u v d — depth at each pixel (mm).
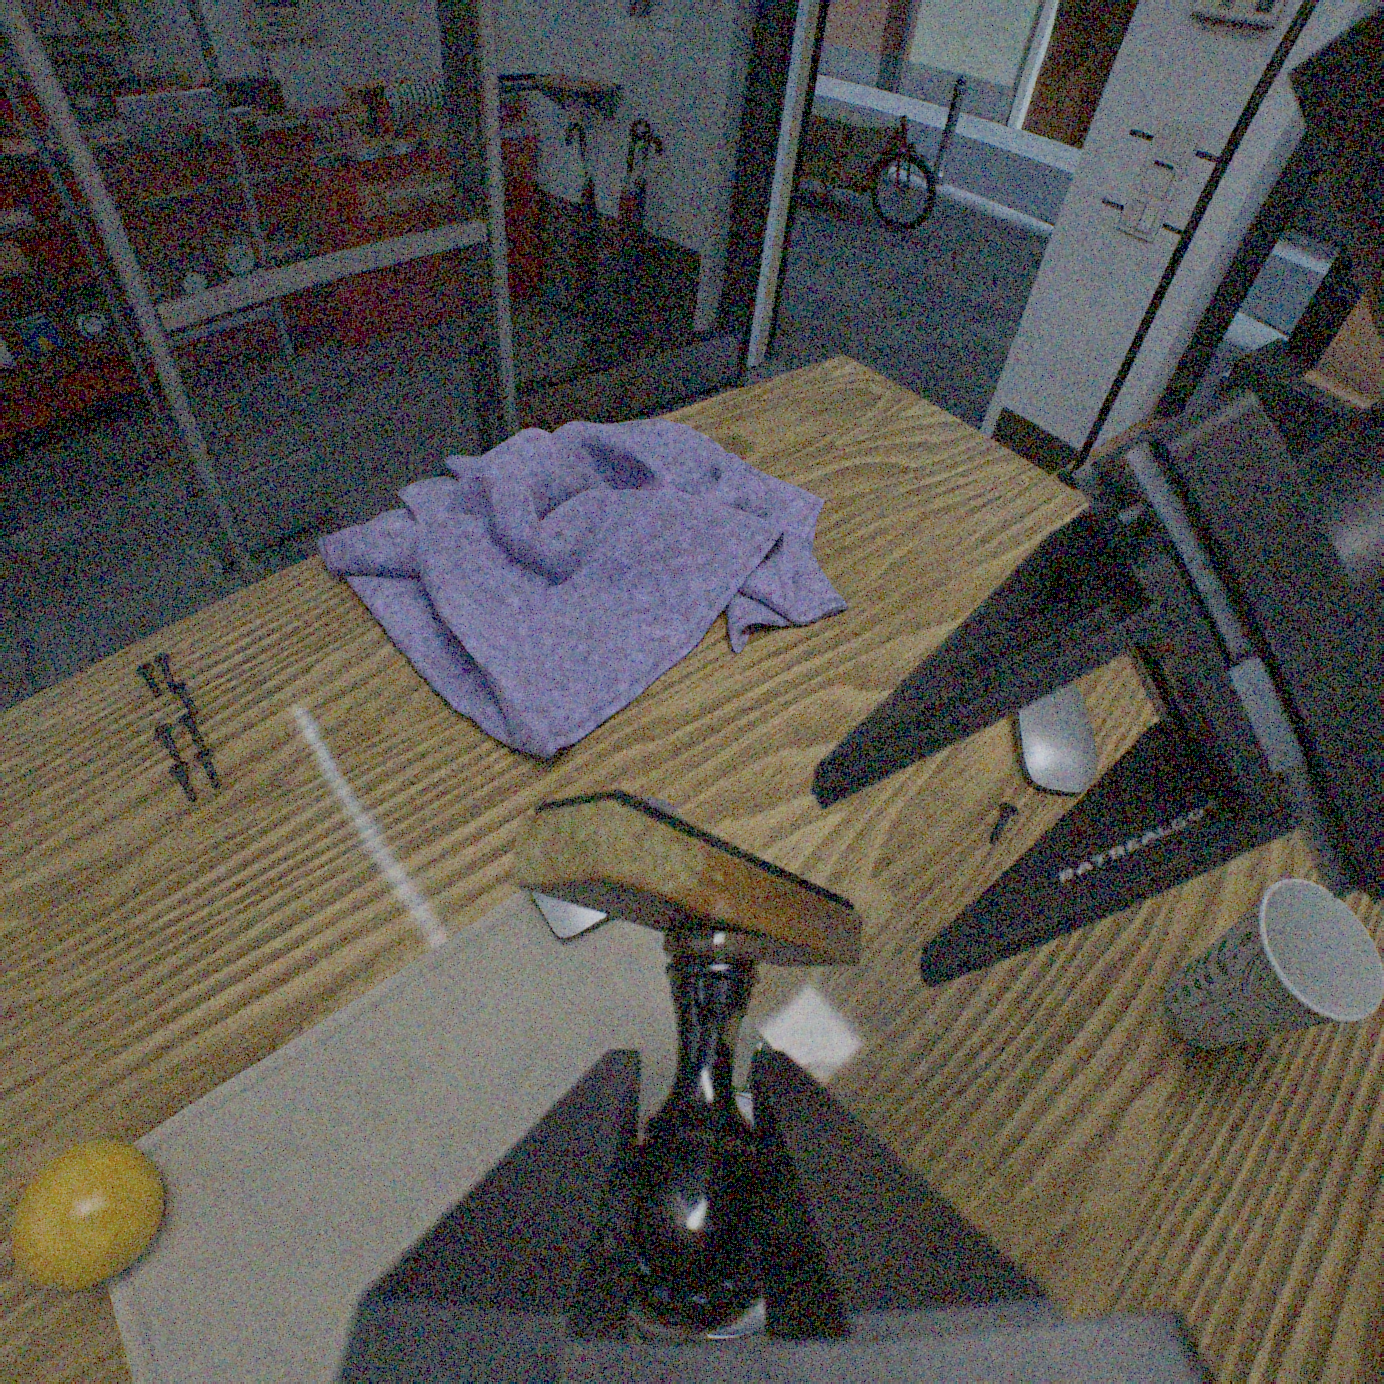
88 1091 323
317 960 387
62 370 2052
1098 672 581
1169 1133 354
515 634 503
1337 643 106
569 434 643
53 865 400
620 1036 378
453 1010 378
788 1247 86
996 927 143
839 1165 85
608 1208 82
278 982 376
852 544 656
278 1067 347
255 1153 318
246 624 541
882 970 412
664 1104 141
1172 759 159
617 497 581
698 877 140
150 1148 311
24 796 427
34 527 1896
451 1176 325
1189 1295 302
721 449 703
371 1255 297
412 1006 377
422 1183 321
